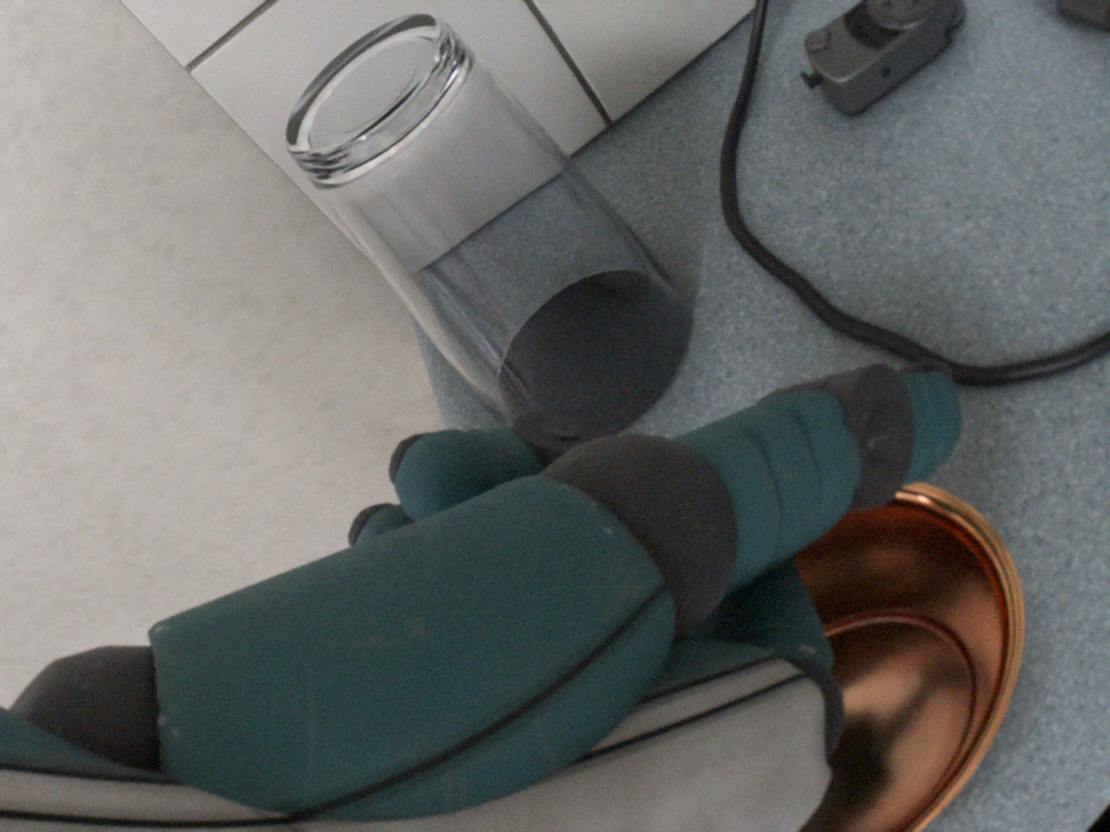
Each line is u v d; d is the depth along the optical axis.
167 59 0.376
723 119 0.348
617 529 0.057
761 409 0.074
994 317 0.189
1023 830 0.054
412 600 0.051
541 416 0.116
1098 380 0.141
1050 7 0.232
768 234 0.288
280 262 0.426
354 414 0.477
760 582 0.071
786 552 0.065
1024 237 0.195
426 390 0.473
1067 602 0.105
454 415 0.338
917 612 0.139
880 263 0.240
